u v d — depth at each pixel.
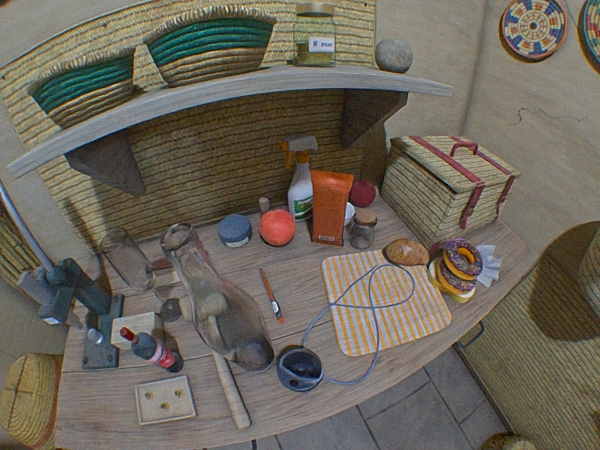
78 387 0.215
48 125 0.241
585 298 0.263
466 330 0.344
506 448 0.386
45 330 0.376
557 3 0.178
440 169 0.430
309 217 0.602
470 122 0.664
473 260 0.391
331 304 0.407
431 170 0.440
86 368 0.243
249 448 0.637
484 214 0.509
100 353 0.274
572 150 0.327
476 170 0.442
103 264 0.460
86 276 0.305
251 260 0.499
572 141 0.319
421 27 0.411
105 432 0.173
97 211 0.412
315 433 0.708
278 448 0.648
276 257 0.506
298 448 0.650
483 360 0.745
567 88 0.279
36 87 0.110
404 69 0.324
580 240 0.344
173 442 0.198
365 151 0.631
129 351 0.305
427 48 0.459
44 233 0.356
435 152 0.494
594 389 0.216
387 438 0.659
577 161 0.320
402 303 0.407
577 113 0.279
